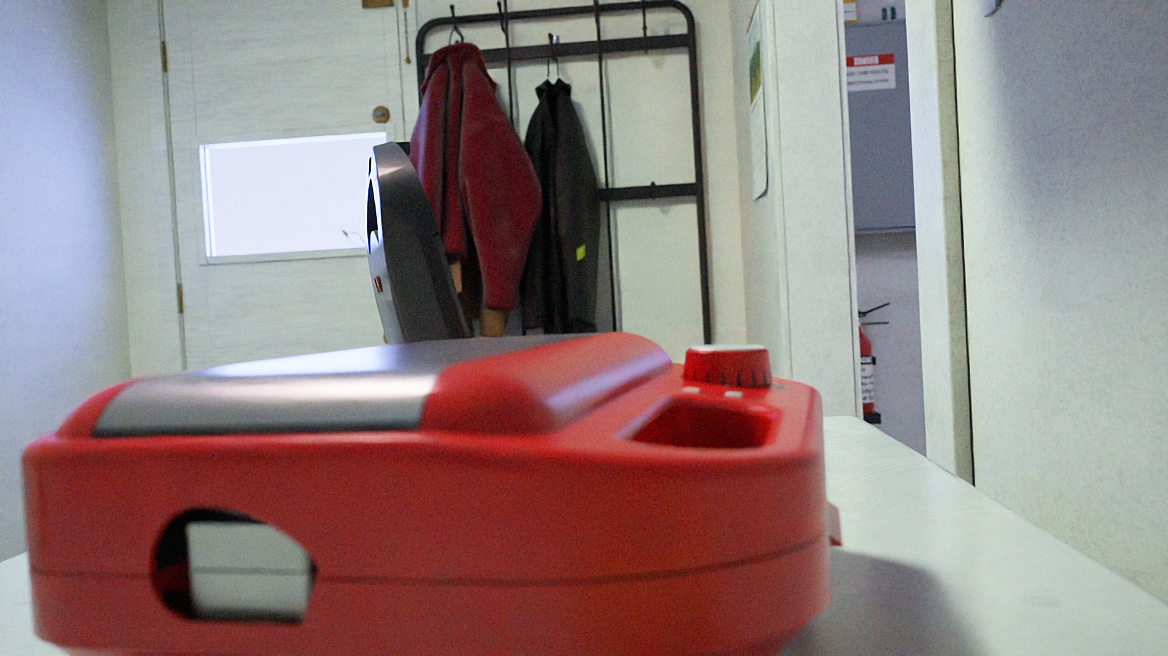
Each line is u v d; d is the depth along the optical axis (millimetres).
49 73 2708
